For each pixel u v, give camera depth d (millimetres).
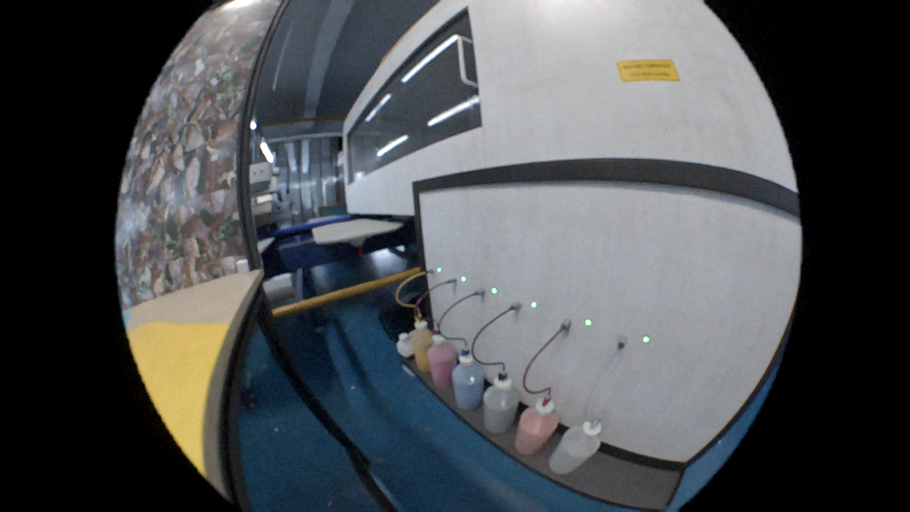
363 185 1407
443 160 678
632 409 308
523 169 466
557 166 400
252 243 306
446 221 752
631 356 329
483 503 355
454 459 578
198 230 213
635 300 323
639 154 263
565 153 378
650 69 177
